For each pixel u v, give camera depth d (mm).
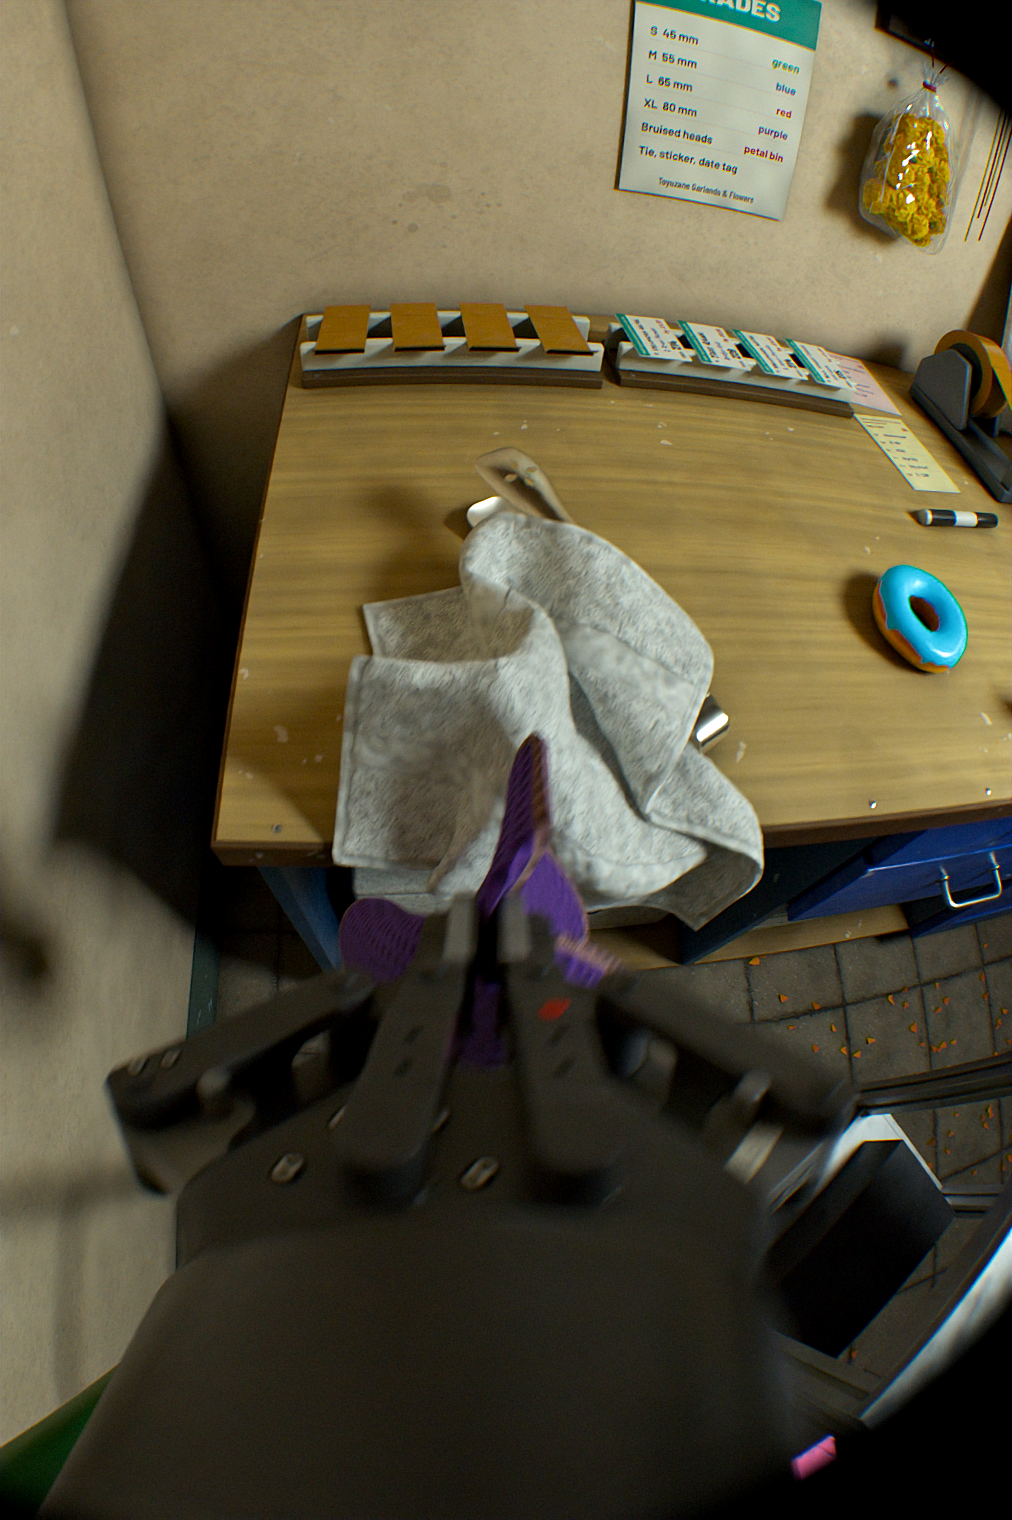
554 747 316
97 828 659
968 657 426
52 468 553
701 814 367
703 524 506
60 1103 513
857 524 507
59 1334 396
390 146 546
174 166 554
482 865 357
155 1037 767
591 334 677
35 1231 419
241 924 1107
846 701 412
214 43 432
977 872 562
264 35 429
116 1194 585
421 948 155
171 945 857
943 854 483
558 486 533
